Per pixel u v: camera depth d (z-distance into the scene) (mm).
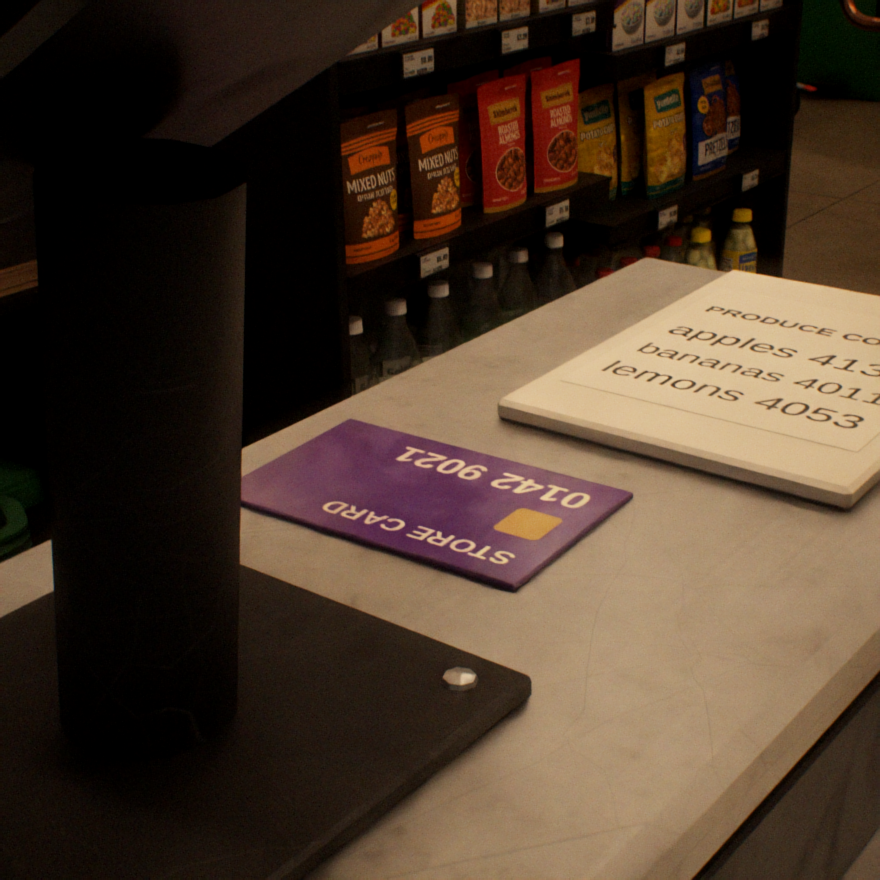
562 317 482
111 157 231
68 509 240
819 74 5458
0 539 2008
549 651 299
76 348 225
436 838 247
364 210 1898
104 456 232
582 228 2380
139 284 219
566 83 2225
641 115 2500
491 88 2085
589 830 248
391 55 1828
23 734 267
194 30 192
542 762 265
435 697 276
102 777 255
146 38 185
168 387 227
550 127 2202
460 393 424
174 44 194
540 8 2089
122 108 215
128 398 227
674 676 290
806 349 435
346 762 258
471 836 247
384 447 386
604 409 396
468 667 285
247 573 319
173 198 217
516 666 294
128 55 189
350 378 1910
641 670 292
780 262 2884
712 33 2467
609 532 345
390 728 267
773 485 362
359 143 1885
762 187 2850
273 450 390
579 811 253
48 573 331
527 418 400
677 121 2498
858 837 337
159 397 228
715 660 295
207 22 191
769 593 319
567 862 241
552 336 466
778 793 289
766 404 397
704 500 360
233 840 239
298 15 208
